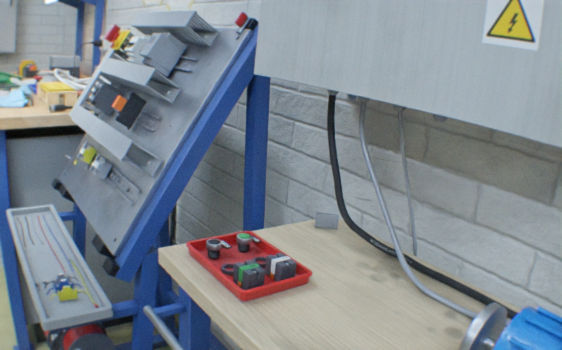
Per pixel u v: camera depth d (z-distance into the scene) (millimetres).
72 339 961
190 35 1043
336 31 677
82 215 1388
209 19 1450
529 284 706
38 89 1566
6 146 1347
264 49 824
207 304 662
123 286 1766
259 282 684
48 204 1491
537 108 450
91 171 1085
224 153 1445
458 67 523
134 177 991
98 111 1284
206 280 707
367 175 983
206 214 1582
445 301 695
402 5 575
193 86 998
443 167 829
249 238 801
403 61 586
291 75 771
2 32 2855
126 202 966
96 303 929
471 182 785
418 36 562
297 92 1138
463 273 812
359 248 884
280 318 629
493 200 753
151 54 1051
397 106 727
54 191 1492
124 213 951
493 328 486
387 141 930
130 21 2040
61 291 936
